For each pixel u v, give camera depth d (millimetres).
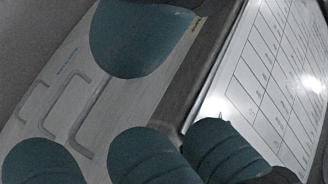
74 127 253
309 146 312
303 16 310
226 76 204
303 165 302
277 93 256
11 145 553
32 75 947
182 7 80
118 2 78
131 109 271
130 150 86
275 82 253
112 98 319
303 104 298
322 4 363
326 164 367
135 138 90
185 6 79
